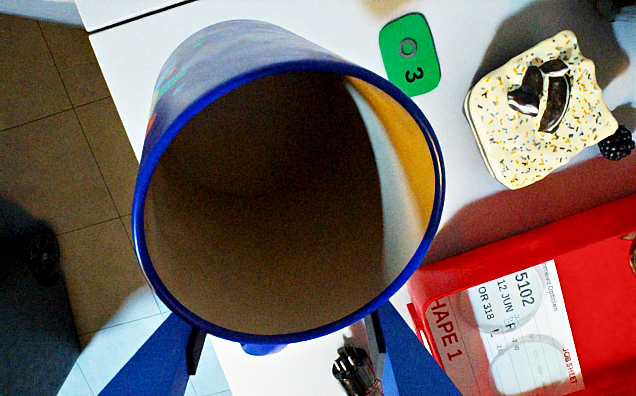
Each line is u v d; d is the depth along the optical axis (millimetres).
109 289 1319
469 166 313
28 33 1129
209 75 99
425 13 286
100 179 1232
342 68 93
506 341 341
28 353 1092
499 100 258
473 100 262
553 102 253
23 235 1190
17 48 1138
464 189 317
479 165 313
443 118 304
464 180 316
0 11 679
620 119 306
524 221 324
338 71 94
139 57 291
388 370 117
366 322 141
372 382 327
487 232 326
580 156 312
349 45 290
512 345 339
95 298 1326
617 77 298
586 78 259
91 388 1410
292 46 108
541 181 317
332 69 93
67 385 1406
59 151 1209
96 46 288
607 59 295
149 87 296
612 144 294
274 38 121
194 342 120
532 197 320
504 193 319
